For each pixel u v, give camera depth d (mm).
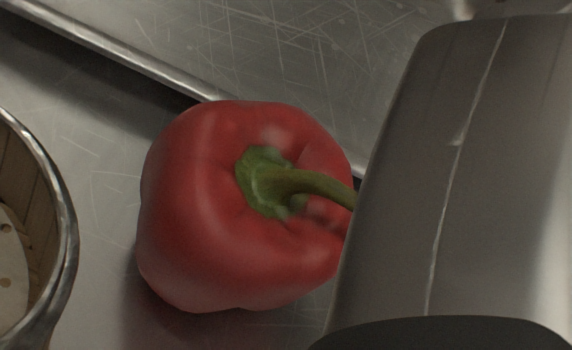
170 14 555
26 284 411
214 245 405
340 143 541
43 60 513
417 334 125
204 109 428
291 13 584
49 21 498
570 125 139
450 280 132
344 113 553
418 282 134
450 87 154
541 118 142
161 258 420
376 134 552
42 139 487
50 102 500
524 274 129
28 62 510
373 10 606
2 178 425
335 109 553
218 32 559
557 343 121
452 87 154
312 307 481
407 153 148
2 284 409
